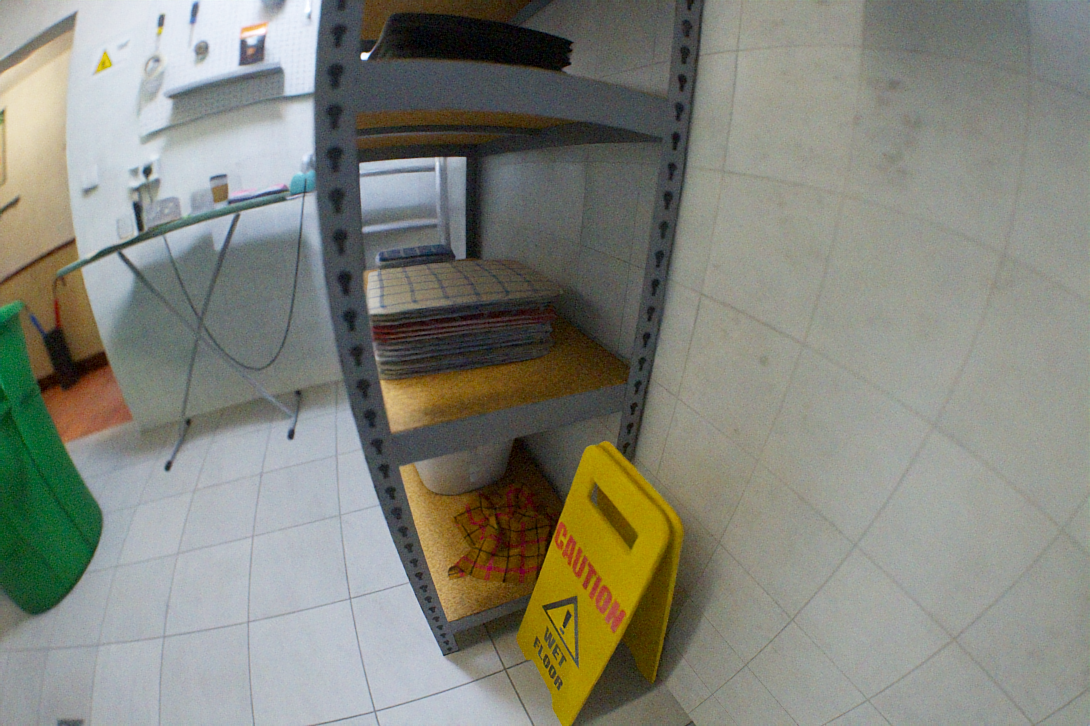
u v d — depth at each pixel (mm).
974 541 207
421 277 570
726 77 309
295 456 1199
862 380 294
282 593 774
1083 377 113
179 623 600
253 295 1249
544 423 523
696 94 352
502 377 542
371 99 231
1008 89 91
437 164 1240
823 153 259
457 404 477
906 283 234
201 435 1211
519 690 693
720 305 427
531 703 671
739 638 498
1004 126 111
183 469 1038
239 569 792
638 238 522
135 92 487
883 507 290
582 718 651
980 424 199
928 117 162
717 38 292
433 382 518
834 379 320
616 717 655
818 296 315
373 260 1462
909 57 147
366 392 374
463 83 258
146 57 407
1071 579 117
